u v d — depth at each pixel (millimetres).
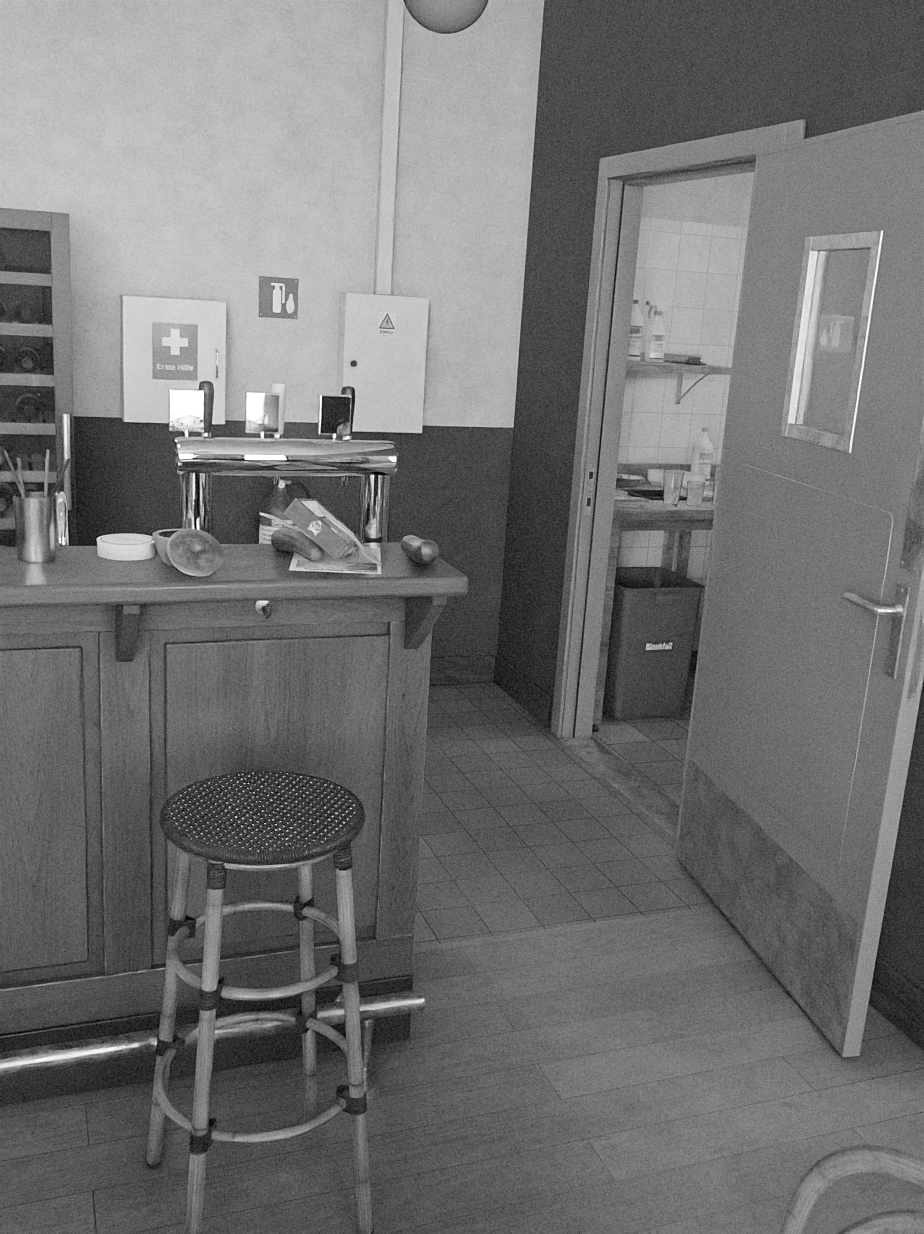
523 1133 2385
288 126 4320
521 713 4840
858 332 2893
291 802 2002
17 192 4069
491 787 4080
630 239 4128
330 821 1935
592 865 3556
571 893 3377
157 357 4228
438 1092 2492
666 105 3704
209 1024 1875
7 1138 2278
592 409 4264
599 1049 2672
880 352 2547
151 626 2222
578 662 4521
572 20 4301
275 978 2511
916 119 2421
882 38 2781
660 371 4797
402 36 4377
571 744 4517
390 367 4581
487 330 4788
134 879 2342
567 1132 2396
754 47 3258
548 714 4674
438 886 3367
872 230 2580
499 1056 2624
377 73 4380
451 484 4908
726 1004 2880
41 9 3953
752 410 3137
